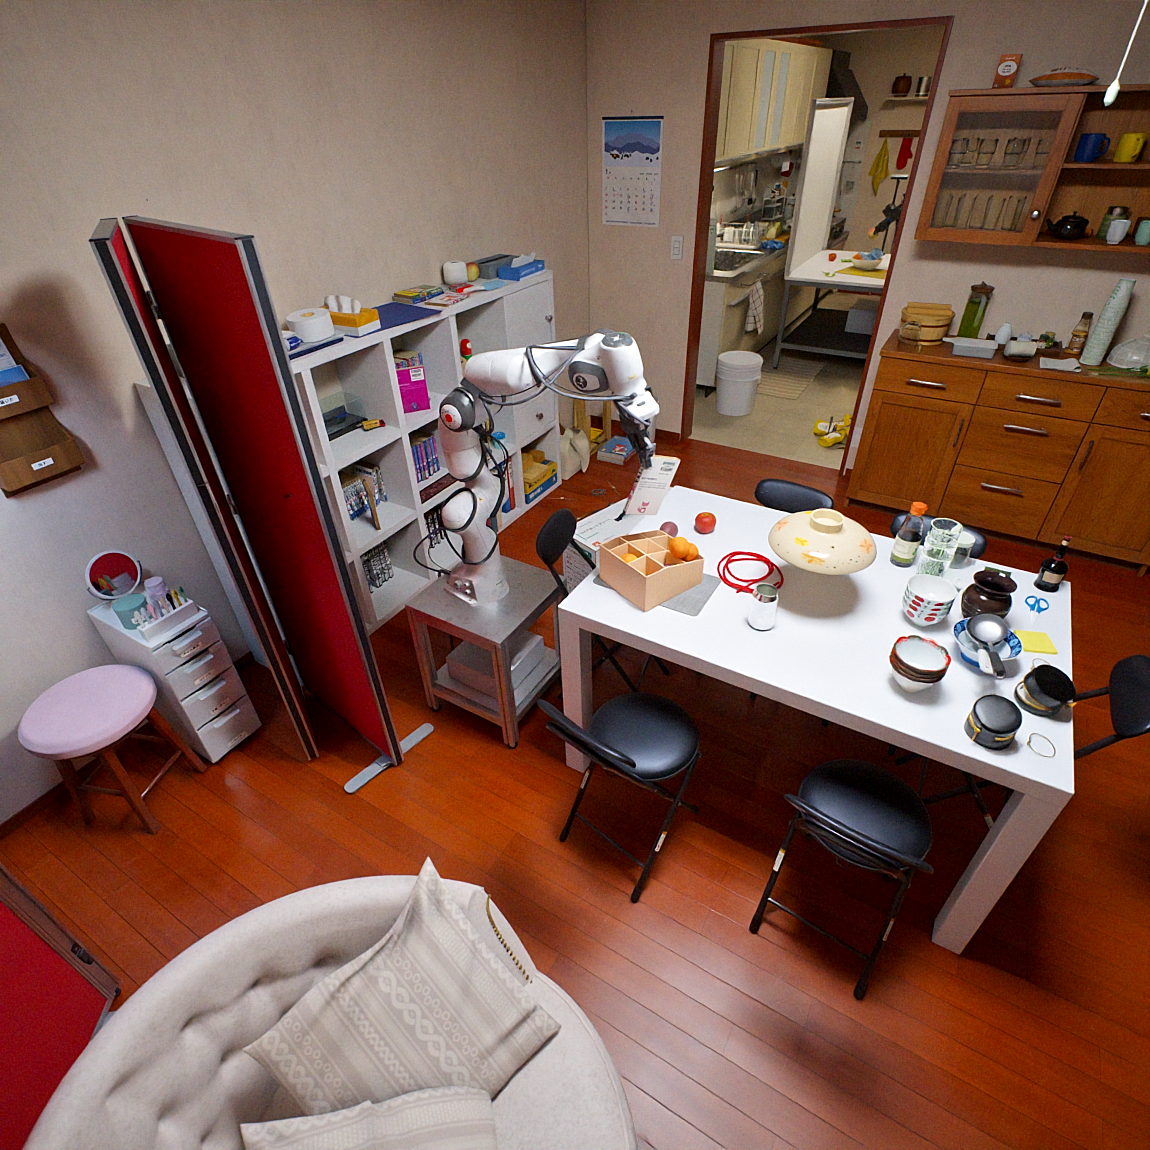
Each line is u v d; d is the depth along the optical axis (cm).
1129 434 271.1
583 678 193.0
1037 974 165.2
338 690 222.6
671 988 164.6
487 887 187.1
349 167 240.3
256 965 111.0
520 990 120.3
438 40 257.8
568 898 183.9
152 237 149.5
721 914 179.3
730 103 424.0
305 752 219.9
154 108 183.0
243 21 196.1
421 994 113.1
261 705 246.5
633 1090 147.9
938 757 139.9
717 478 384.9
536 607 210.0
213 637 206.4
